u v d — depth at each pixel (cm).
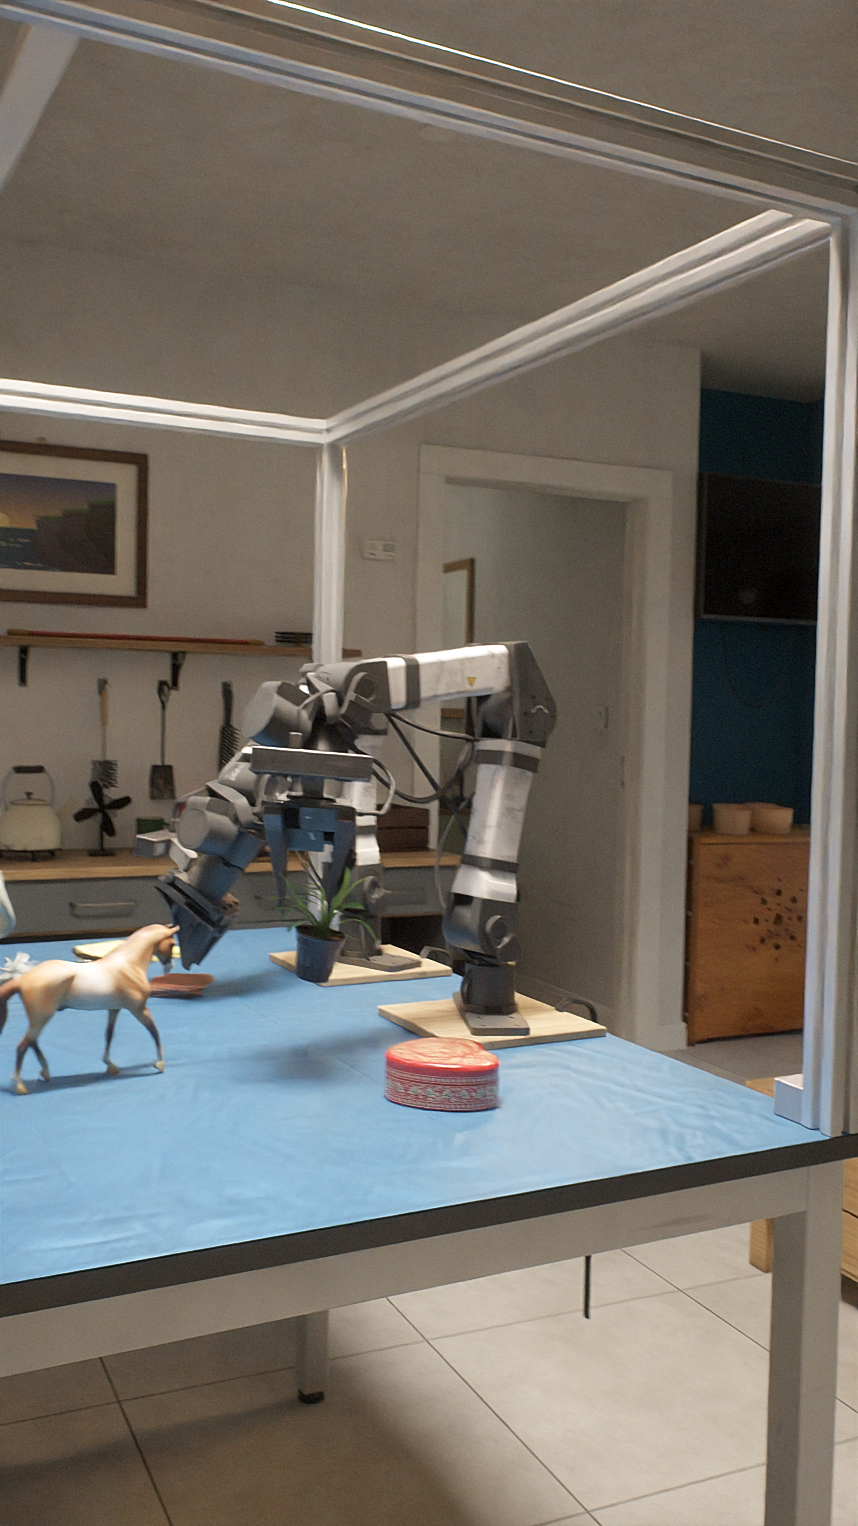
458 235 368.4
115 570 394.9
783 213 127.5
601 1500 207.4
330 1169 111.5
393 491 431.7
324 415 420.6
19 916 344.2
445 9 249.8
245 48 91.7
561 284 408.8
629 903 482.5
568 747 541.2
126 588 396.5
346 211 352.3
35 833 360.5
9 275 379.0
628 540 482.8
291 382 415.5
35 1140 117.3
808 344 469.2
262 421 222.6
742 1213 119.3
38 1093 131.5
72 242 380.2
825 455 122.7
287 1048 150.7
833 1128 122.5
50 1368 245.1
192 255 389.2
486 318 442.5
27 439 383.4
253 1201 103.9
